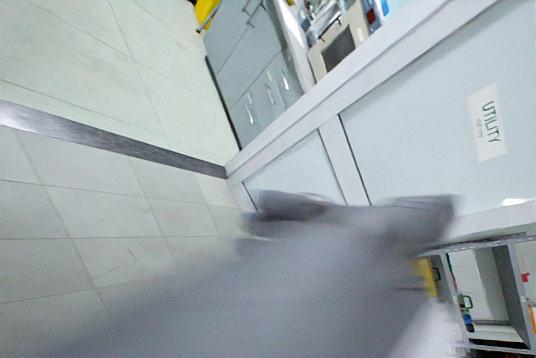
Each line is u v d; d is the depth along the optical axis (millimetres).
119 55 1022
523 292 962
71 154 804
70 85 847
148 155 1030
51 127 776
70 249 748
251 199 1340
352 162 898
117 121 954
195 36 1448
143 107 1061
